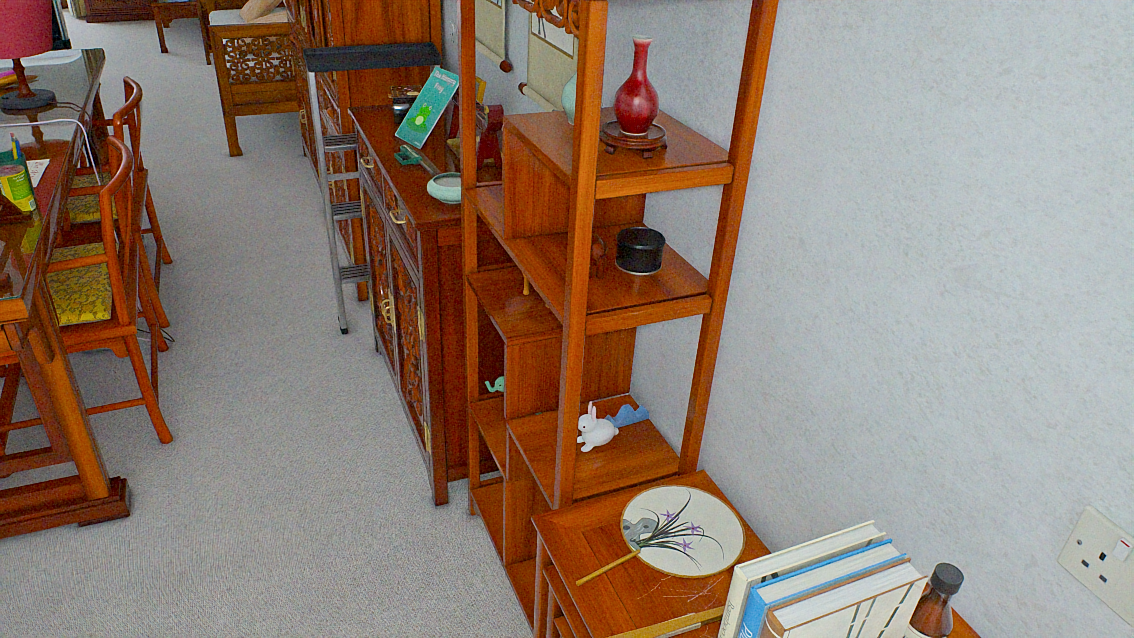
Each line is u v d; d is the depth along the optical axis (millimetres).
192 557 2061
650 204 1625
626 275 1422
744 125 1205
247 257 3487
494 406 2024
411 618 1942
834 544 773
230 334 2963
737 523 1420
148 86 5615
